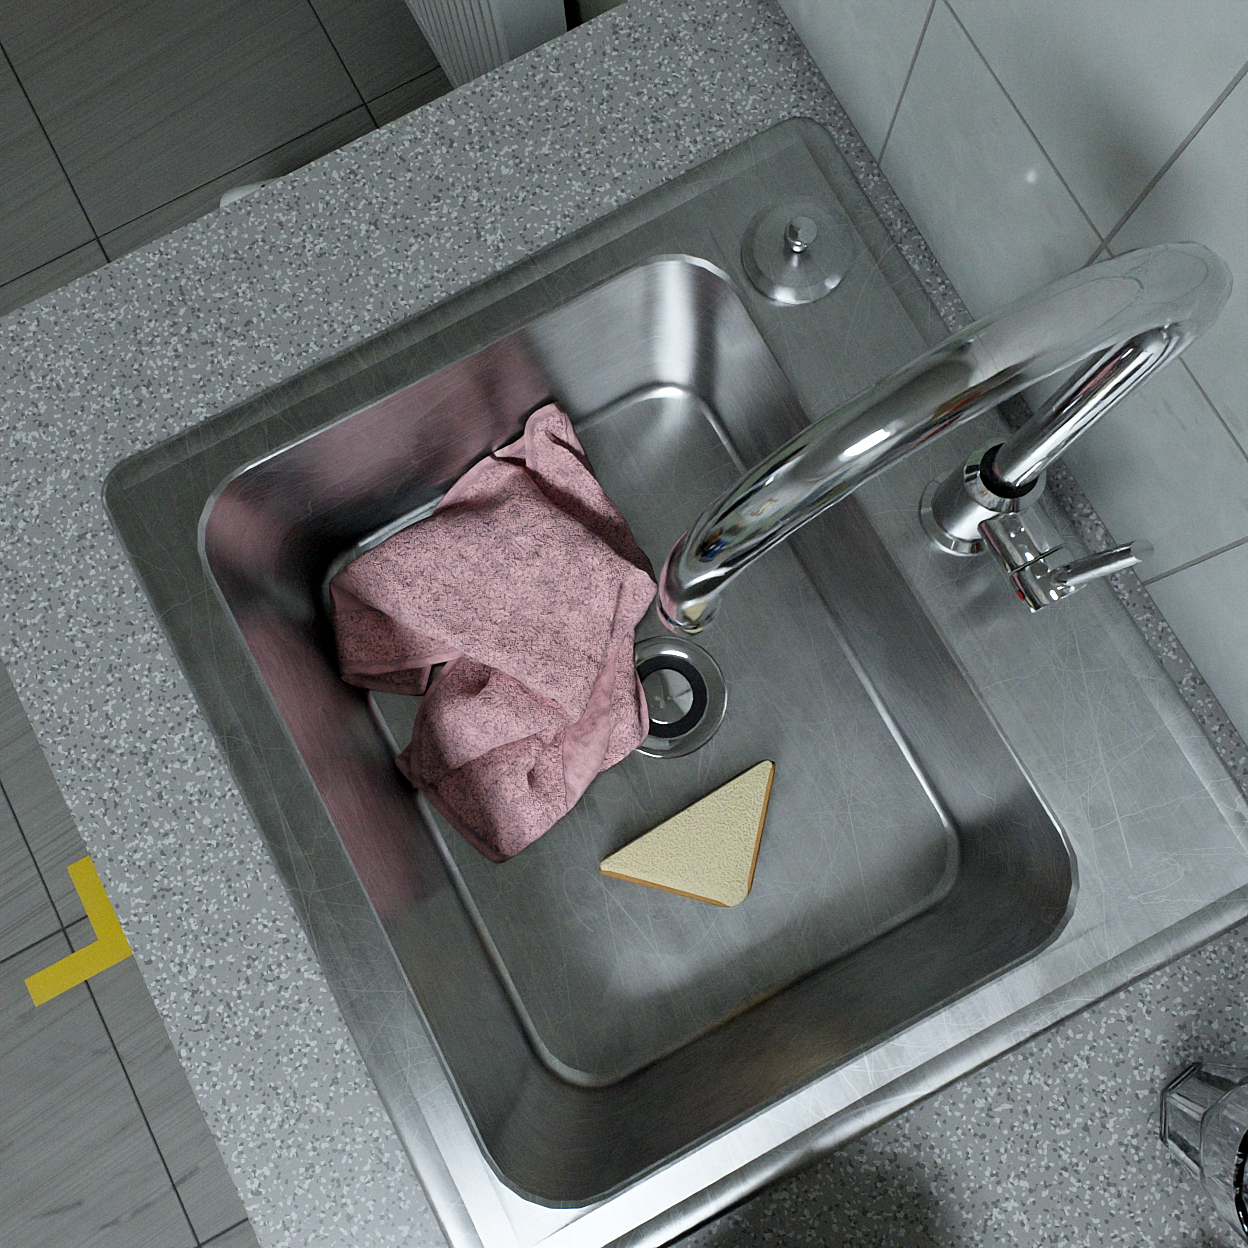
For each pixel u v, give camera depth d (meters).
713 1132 0.603
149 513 0.665
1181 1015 0.605
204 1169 1.474
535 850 0.796
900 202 0.683
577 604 0.763
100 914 1.529
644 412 0.845
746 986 0.777
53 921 1.530
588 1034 0.775
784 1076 0.622
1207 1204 0.590
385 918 0.635
